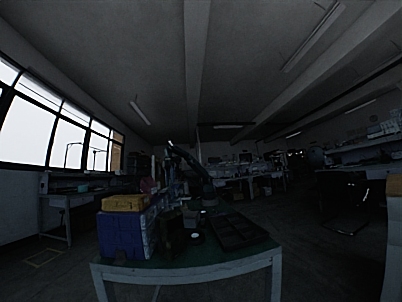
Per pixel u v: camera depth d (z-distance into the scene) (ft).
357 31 2.421
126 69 5.786
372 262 1.058
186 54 4.492
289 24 3.544
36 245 2.335
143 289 1.928
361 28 2.201
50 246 2.607
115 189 7.082
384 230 1.552
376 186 2.861
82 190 4.688
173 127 15.689
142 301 1.588
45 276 1.378
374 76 4.296
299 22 3.331
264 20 3.591
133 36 4.007
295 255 2.463
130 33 3.832
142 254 0.830
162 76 6.914
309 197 5.926
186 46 4.092
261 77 7.426
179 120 13.795
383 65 2.994
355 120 10.754
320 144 17.348
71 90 5.353
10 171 2.208
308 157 13.662
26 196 2.704
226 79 7.703
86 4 2.145
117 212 0.963
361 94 6.519
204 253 0.929
